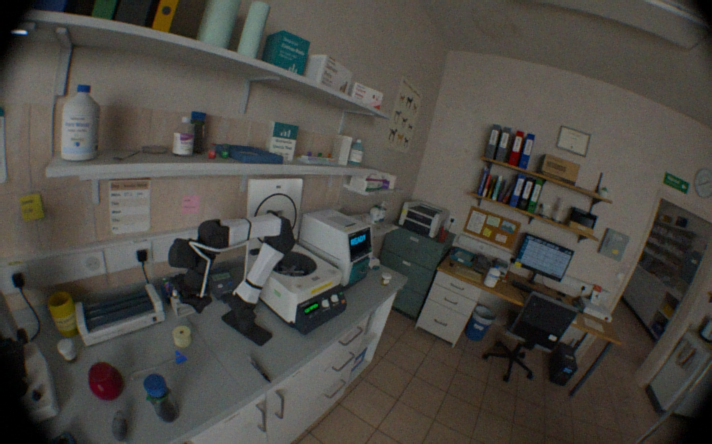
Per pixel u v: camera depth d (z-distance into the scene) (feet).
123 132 1.825
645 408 3.762
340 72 3.326
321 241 3.879
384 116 4.419
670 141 4.243
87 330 1.403
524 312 5.384
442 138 8.579
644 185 4.985
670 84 3.226
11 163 0.882
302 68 2.831
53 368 0.975
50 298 1.268
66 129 1.056
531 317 5.272
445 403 4.905
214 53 1.742
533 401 4.927
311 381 2.934
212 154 2.290
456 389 5.367
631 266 5.344
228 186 3.193
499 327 8.016
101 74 1.427
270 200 3.253
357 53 4.355
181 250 1.667
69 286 1.581
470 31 6.121
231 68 2.319
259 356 2.279
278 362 2.281
